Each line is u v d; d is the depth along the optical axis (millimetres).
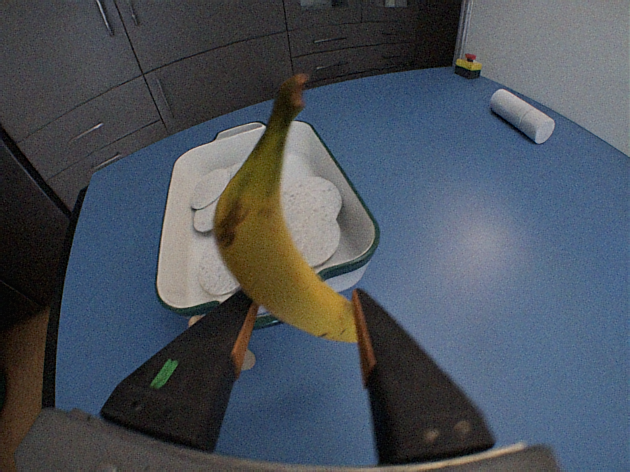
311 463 174
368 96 603
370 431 187
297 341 247
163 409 63
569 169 378
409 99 582
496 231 304
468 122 496
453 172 386
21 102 549
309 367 229
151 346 250
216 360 87
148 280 308
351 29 971
